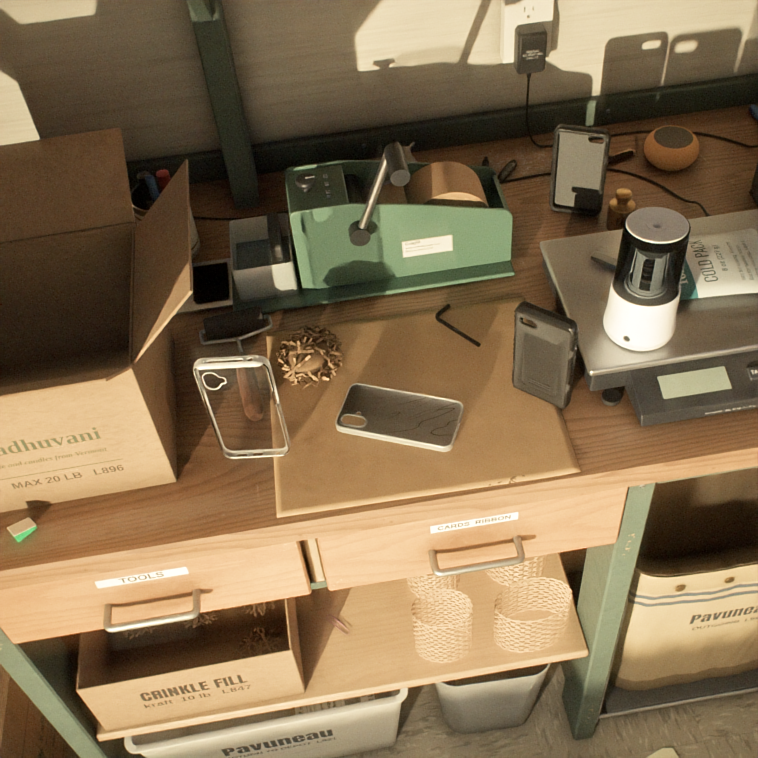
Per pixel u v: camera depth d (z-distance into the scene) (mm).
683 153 1447
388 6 1385
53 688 1339
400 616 1594
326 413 1196
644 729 1801
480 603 1601
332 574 1203
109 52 1372
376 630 1580
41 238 1133
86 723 1458
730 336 1171
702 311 1203
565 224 1410
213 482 1136
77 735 1451
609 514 1198
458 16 1413
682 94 1553
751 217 1316
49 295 1198
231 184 1442
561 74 1512
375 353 1259
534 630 1483
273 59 1418
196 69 1411
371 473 1131
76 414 1025
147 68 1398
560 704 1843
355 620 1595
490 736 1810
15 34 1332
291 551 1149
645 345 1148
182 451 1170
